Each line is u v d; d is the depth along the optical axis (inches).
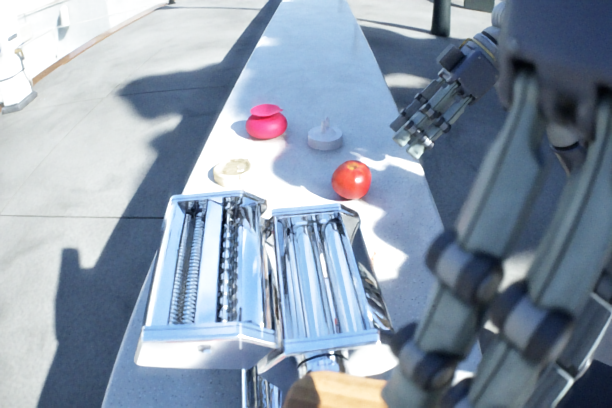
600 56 2.37
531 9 3.02
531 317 3.01
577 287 2.80
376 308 12.36
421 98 22.42
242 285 12.12
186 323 10.97
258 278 12.34
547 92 3.15
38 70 239.84
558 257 2.92
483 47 18.35
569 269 2.82
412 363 4.37
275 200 23.13
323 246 15.41
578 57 2.61
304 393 6.94
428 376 4.13
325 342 10.96
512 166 3.58
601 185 2.62
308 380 7.16
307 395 6.90
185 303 11.48
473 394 3.52
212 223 13.88
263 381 15.04
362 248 14.72
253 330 10.38
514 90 3.56
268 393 14.59
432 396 4.49
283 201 23.02
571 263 2.81
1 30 87.01
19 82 102.64
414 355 4.39
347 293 13.11
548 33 2.89
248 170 26.45
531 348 2.92
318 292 13.24
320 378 7.19
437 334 4.20
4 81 98.51
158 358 10.40
